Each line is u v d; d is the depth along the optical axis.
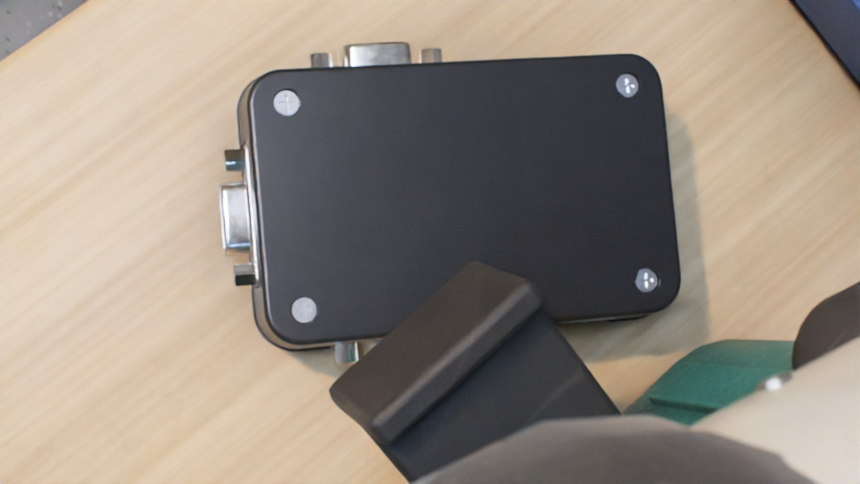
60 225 0.266
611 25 0.295
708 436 0.051
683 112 0.297
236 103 0.275
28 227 0.264
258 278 0.252
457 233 0.257
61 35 0.269
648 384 0.290
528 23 0.291
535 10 0.291
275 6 0.278
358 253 0.252
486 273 0.204
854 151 0.306
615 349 0.289
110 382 0.266
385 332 0.252
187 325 0.270
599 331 0.289
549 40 0.291
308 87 0.253
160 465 0.266
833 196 0.304
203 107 0.274
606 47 0.294
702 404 0.241
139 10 0.272
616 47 0.295
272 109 0.251
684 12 0.299
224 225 0.255
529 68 0.263
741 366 0.250
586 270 0.262
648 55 0.296
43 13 1.165
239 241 0.255
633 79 0.268
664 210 0.267
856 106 0.307
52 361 0.263
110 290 0.267
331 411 0.275
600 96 0.265
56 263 0.265
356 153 0.254
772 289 0.299
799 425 0.054
